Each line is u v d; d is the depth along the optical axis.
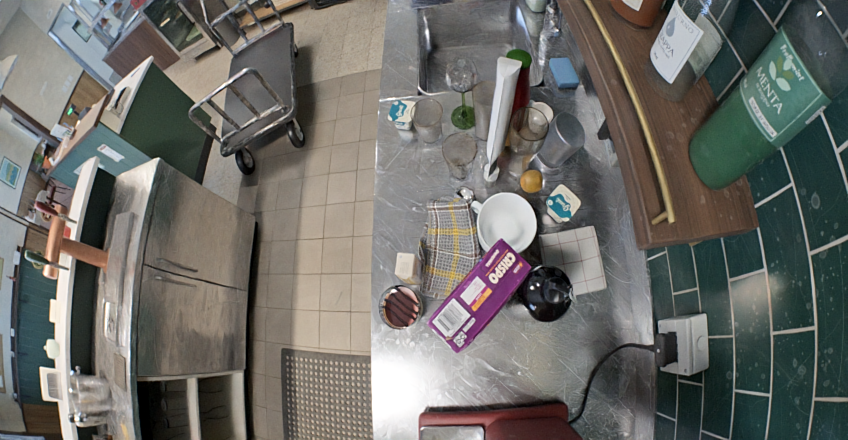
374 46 2.121
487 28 0.990
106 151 1.263
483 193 0.672
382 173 0.727
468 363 0.569
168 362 0.896
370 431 1.332
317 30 2.335
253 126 1.694
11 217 1.147
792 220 0.147
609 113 0.288
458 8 0.911
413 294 0.587
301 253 1.688
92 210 0.865
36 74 1.310
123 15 2.849
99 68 2.648
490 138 0.548
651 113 0.266
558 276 0.383
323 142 1.904
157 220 0.946
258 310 1.623
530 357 0.552
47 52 1.419
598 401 0.496
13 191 2.447
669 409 0.359
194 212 1.181
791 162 0.143
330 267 1.634
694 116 0.256
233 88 1.355
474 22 0.967
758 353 0.183
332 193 1.773
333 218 1.722
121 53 2.319
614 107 0.276
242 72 1.300
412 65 0.823
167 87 1.568
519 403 0.527
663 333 0.342
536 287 0.384
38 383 1.167
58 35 1.517
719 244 0.284
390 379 0.581
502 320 0.584
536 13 0.831
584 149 0.665
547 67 0.754
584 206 0.623
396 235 0.674
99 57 2.585
